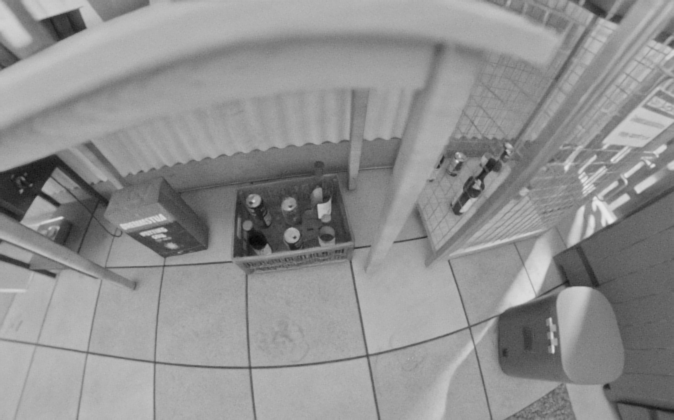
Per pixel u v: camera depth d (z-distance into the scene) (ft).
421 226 3.021
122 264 2.481
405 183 1.141
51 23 0.676
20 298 1.865
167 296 2.327
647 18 0.323
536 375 1.407
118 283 2.026
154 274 2.467
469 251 2.468
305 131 2.832
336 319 2.341
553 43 0.384
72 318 1.910
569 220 3.128
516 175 1.196
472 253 2.599
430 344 2.174
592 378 1.036
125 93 0.510
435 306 2.420
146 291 2.324
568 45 1.765
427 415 1.725
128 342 1.919
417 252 2.808
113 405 1.458
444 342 2.177
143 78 0.496
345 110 2.656
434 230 2.708
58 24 0.708
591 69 0.573
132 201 1.732
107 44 0.268
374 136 3.040
